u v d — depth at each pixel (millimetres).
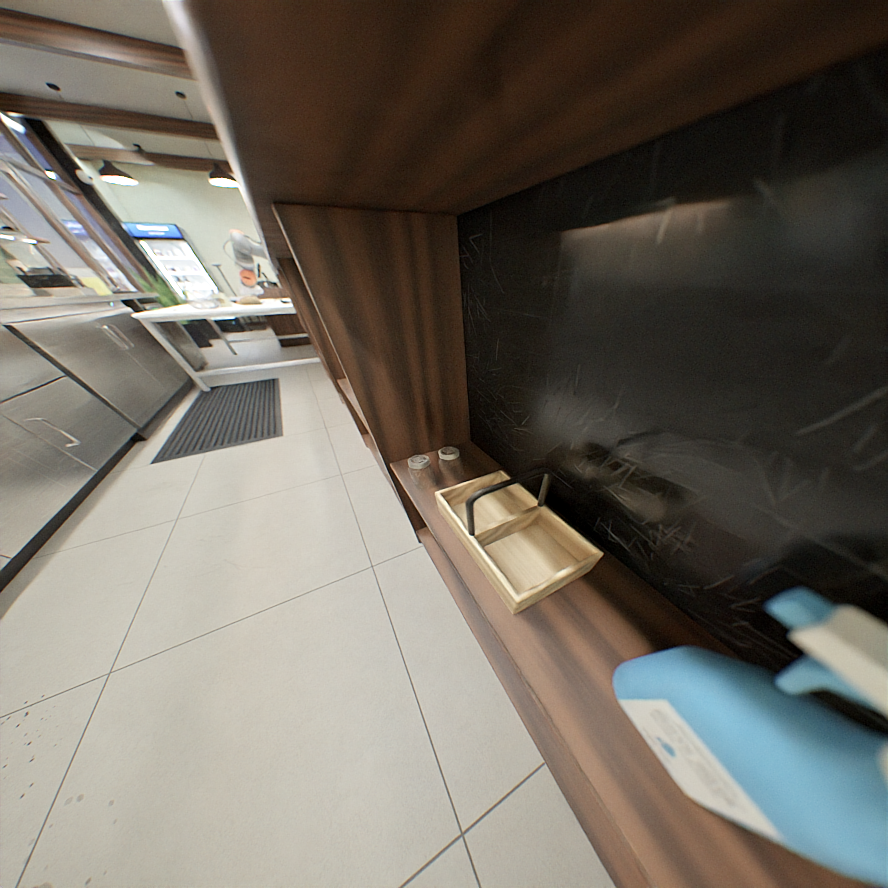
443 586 787
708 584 281
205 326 4518
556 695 263
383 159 197
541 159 205
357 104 136
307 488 1184
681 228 182
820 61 117
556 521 385
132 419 1502
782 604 119
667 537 300
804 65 119
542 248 278
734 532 237
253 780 487
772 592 232
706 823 200
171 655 657
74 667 641
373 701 574
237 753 515
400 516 1027
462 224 365
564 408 350
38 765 509
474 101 136
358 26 95
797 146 133
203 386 2267
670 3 90
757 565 232
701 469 238
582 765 225
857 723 219
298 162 197
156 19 1998
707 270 180
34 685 613
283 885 401
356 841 431
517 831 435
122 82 2591
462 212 356
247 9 88
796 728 133
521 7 90
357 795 469
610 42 104
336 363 1113
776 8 93
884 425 147
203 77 124
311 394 2205
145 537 973
